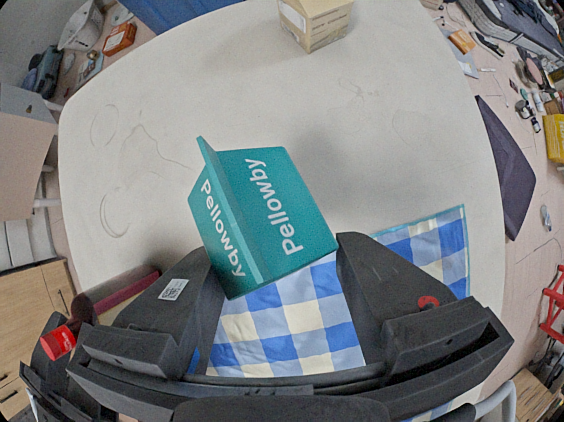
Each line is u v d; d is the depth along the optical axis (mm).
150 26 799
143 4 569
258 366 254
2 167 416
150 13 647
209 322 95
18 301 569
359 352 243
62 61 1061
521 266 863
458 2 779
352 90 231
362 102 231
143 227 258
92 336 55
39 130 564
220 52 240
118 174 259
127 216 260
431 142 226
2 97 310
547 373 626
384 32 222
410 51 220
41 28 606
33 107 541
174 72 246
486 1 537
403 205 233
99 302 147
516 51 756
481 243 225
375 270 93
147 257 260
